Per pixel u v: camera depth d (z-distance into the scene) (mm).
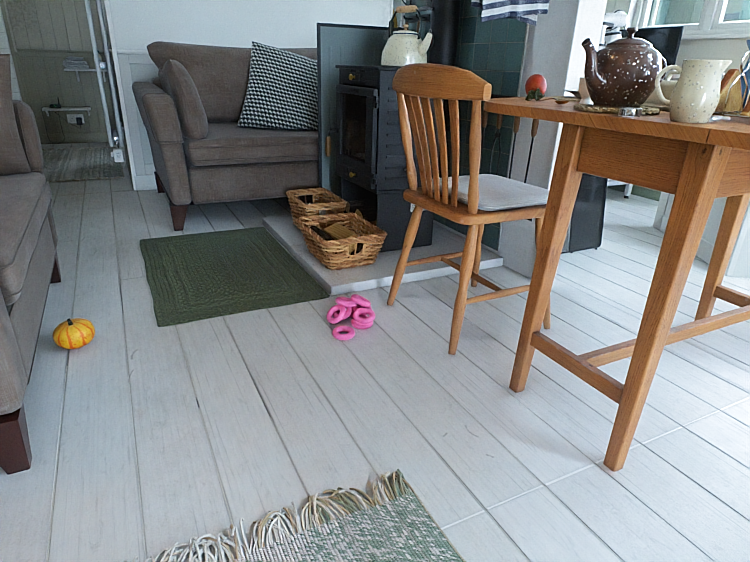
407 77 1457
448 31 2200
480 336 1685
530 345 1341
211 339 1618
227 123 3092
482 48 2161
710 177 892
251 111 2899
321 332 1680
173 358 1509
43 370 1433
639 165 1017
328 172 2799
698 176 899
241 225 2740
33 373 1418
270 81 2896
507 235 2249
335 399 1348
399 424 1261
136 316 1746
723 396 1410
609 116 961
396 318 1787
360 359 1533
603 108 1016
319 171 2773
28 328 1227
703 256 2422
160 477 1081
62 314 1745
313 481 1082
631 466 1150
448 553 924
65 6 4708
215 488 1057
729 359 1594
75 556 905
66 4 4706
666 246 966
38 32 4690
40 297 1445
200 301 1852
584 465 1148
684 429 1274
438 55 2241
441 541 946
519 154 2106
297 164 2762
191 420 1253
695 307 1941
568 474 1121
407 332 1696
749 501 1065
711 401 1387
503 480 1100
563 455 1176
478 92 1253
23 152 1690
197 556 903
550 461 1157
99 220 2750
